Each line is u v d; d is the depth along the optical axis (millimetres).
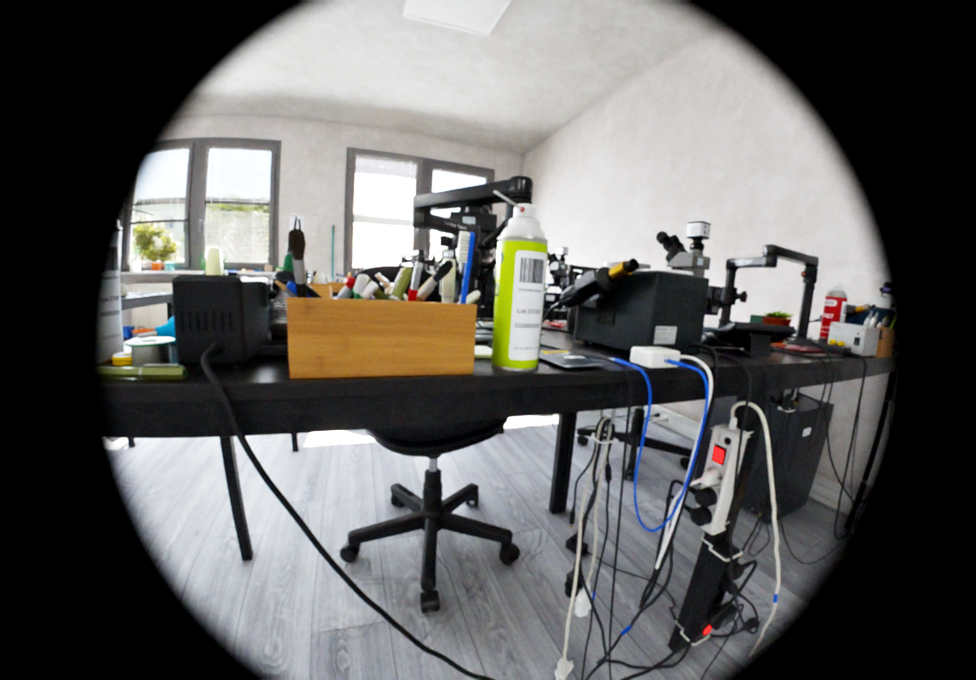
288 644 711
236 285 347
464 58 2469
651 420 2429
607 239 2927
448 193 649
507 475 1600
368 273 1047
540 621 857
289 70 2536
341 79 2753
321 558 1012
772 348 843
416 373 396
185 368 319
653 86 2336
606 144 2883
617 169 2773
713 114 1912
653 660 736
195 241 3325
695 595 715
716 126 1904
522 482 1548
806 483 1300
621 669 718
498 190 580
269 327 441
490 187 589
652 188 2433
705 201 2031
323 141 3591
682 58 2059
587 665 732
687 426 2150
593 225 3102
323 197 3713
